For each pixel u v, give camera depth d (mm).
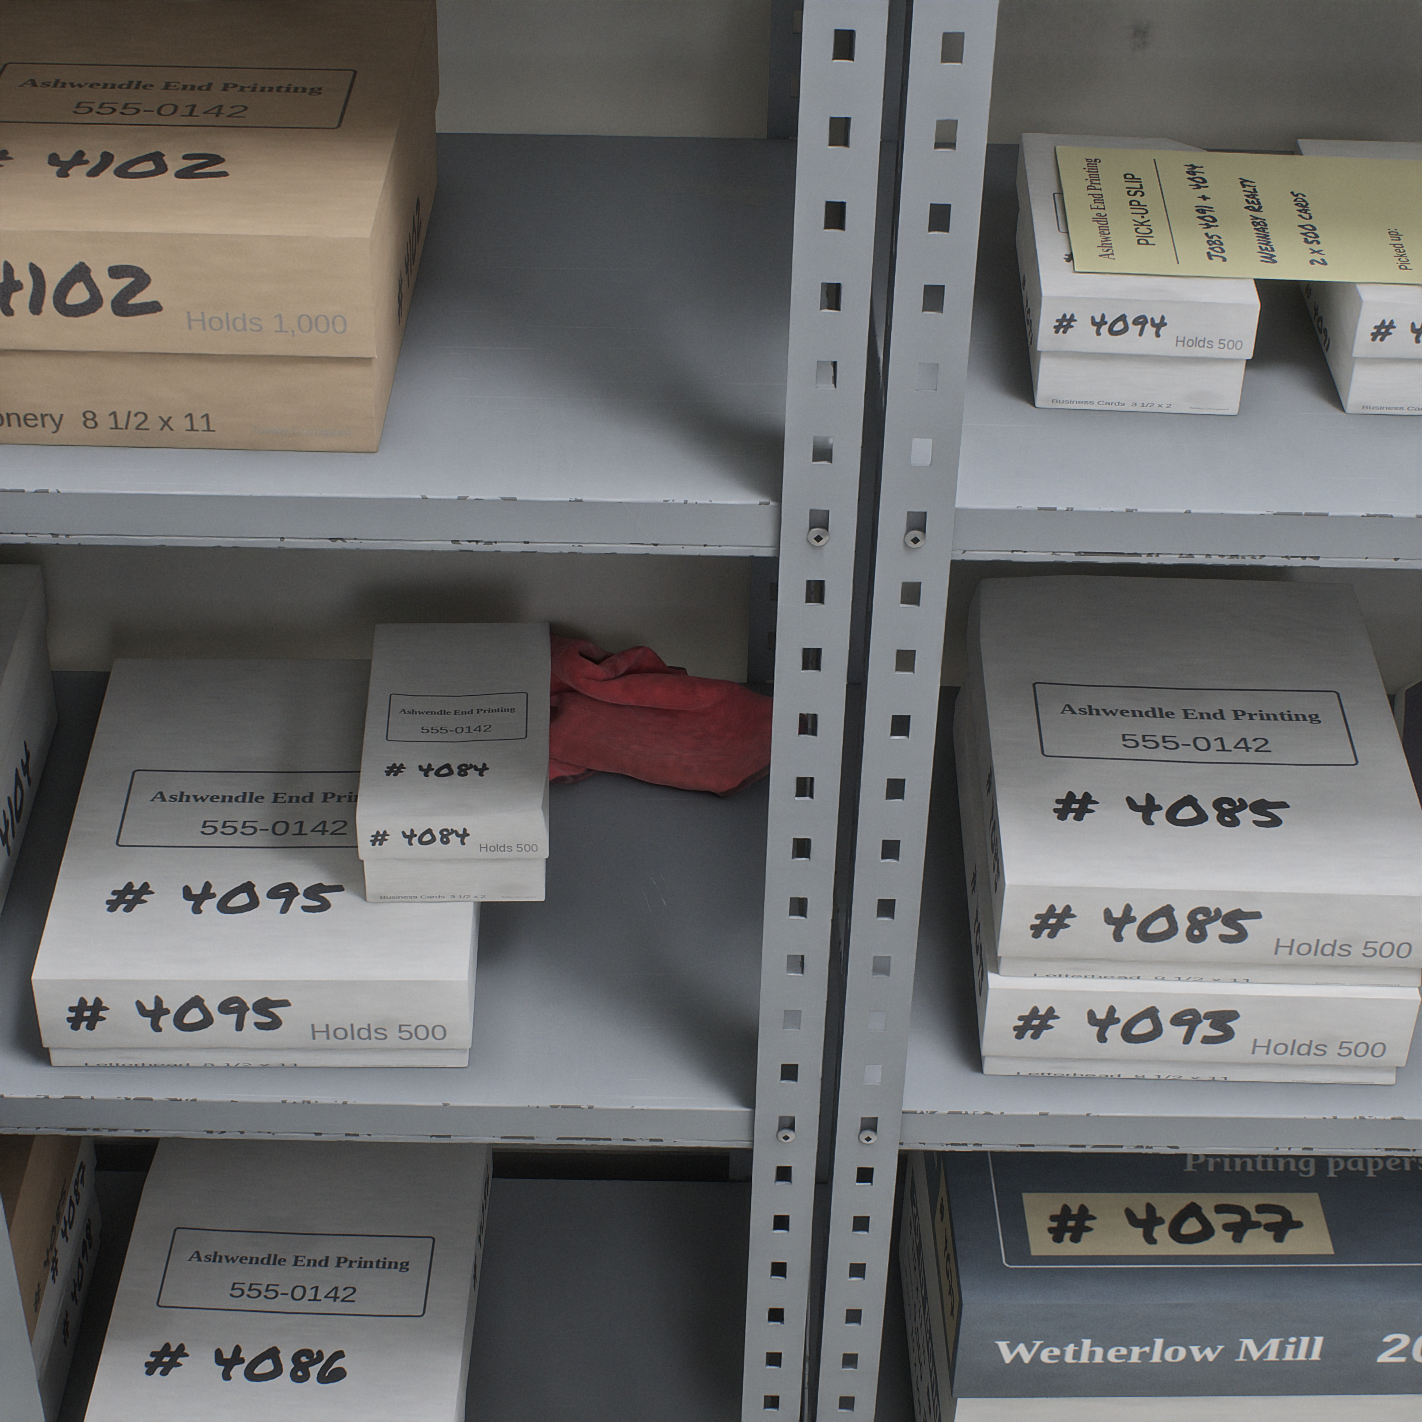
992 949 1470
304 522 1243
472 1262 1804
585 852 1633
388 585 1794
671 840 1644
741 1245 1997
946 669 1833
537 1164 2104
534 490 1241
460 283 1402
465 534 1247
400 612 1806
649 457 1267
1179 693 1554
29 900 1587
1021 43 1571
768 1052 1432
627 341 1356
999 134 1605
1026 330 1374
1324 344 1359
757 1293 1542
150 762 1588
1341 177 1381
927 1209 1806
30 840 1631
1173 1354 1626
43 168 1247
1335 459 1279
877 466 1252
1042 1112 1464
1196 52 1574
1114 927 1429
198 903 1488
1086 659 1579
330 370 1239
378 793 1469
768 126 1552
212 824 1544
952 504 1233
